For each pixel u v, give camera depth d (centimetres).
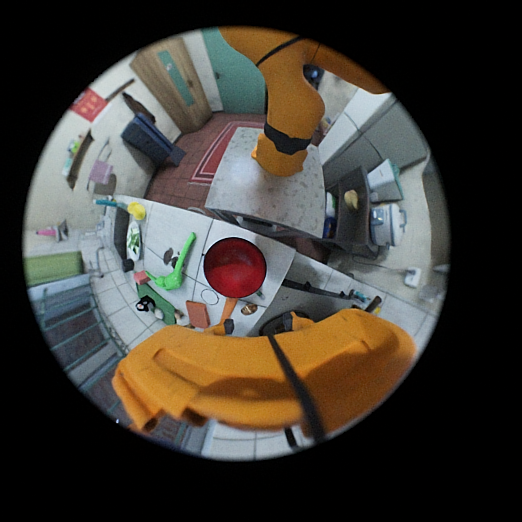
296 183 22.2
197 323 23.7
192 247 24.6
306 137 7.9
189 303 24.5
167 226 25.4
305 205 22.4
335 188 65.5
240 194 24.7
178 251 25.3
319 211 21.8
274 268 22.2
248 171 23.8
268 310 27.4
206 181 102.7
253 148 22.7
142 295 30.4
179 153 91.9
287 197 23.0
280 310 26.9
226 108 69.2
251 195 24.3
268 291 22.8
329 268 32.1
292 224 23.5
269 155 17.4
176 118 52.8
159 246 26.4
